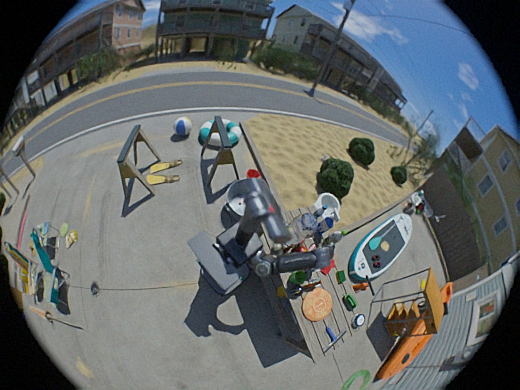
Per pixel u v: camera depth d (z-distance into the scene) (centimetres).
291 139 346.4
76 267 83.5
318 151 348.4
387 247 212.3
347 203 269.5
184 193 198.2
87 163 168.0
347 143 441.4
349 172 235.4
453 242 236.0
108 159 189.1
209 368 82.5
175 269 141.0
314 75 1029.7
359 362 96.7
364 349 111.0
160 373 58.2
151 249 143.9
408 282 191.8
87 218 125.6
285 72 980.3
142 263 130.9
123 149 126.6
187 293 130.0
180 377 63.8
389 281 172.3
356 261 183.6
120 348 56.9
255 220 39.8
